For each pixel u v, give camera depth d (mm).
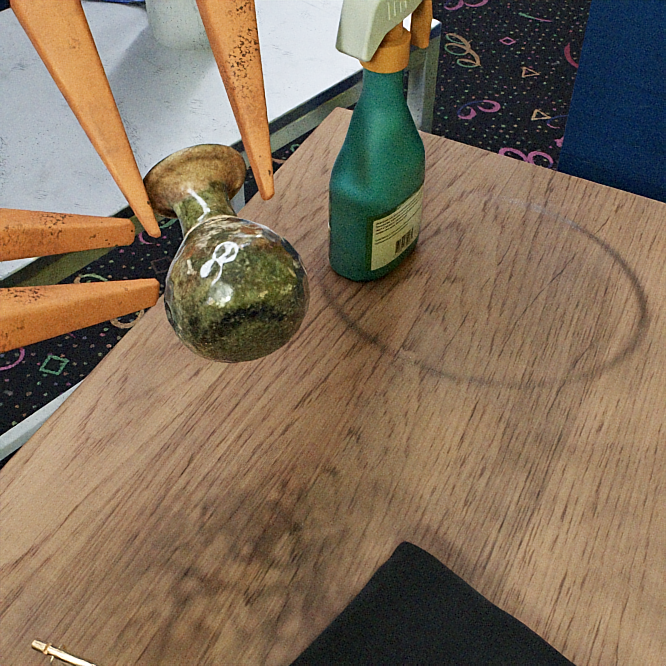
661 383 671
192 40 1078
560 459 625
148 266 2065
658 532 588
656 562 574
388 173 676
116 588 557
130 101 1015
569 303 724
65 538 579
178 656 529
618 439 637
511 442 634
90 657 528
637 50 1850
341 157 679
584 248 768
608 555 576
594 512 597
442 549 578
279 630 540
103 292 384
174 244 2116
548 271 749
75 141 964
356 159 670
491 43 2727
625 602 555
